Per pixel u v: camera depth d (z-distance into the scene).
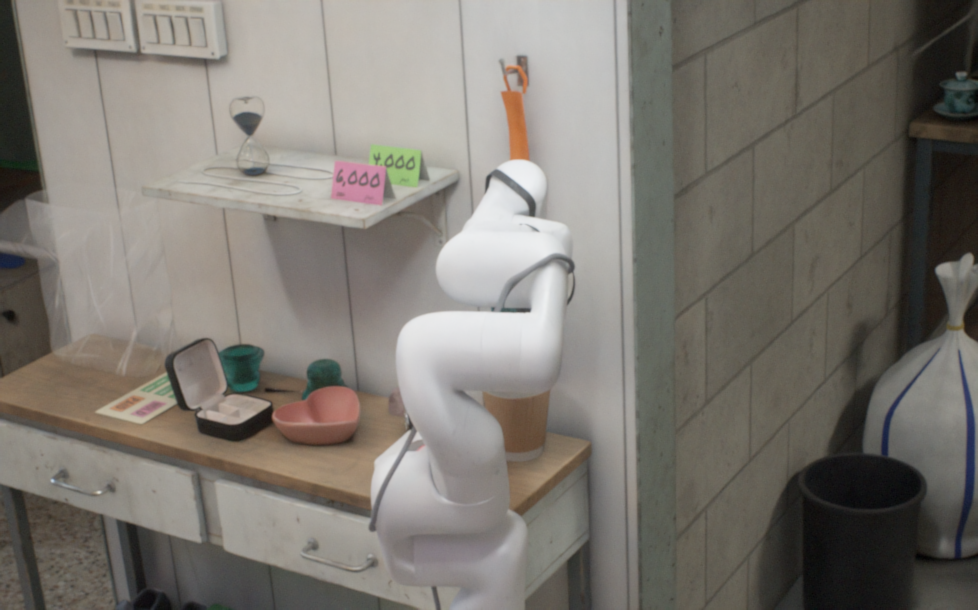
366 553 2.325
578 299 2.339
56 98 2.770
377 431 2.481
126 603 2.995
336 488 2.316
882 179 3.476
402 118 2.386
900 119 3.519
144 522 2.578
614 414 2.382
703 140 2.602
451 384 1.677
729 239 2.770
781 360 3.105
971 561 3.457
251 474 2.403
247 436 2.479
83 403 2.642
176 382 2.492
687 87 2.514
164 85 2.620
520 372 1.654
